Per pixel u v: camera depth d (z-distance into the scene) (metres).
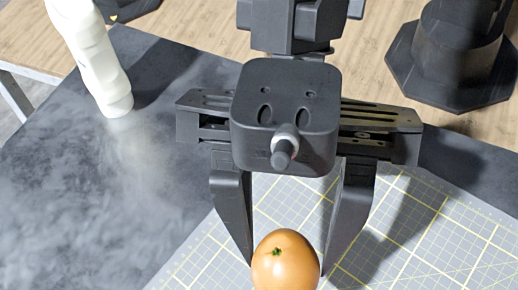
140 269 0.482
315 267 0.331
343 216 0.308
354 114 0.299
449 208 0.478
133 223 0.512
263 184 0.518
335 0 0.267
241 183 0.315
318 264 0.336
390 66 0.819
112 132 0.587
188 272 0.471
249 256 0.345
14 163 0.577
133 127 0.587
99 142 0.580
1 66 1.004
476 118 0.750
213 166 0.313
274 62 0.230
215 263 0.473
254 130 0.201
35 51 0.961
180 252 0.484
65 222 0.523
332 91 0.215
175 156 0.556
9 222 0.531
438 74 0.773
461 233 0.462
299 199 0.502
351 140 0.302
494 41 0.723
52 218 0.527
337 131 0.204
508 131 0.731
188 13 0.973
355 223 0.309
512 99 0.763
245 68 0.228
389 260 0.455
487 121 0.745
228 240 0.485
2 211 0.540
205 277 0.466
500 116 0.747
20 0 1.064
